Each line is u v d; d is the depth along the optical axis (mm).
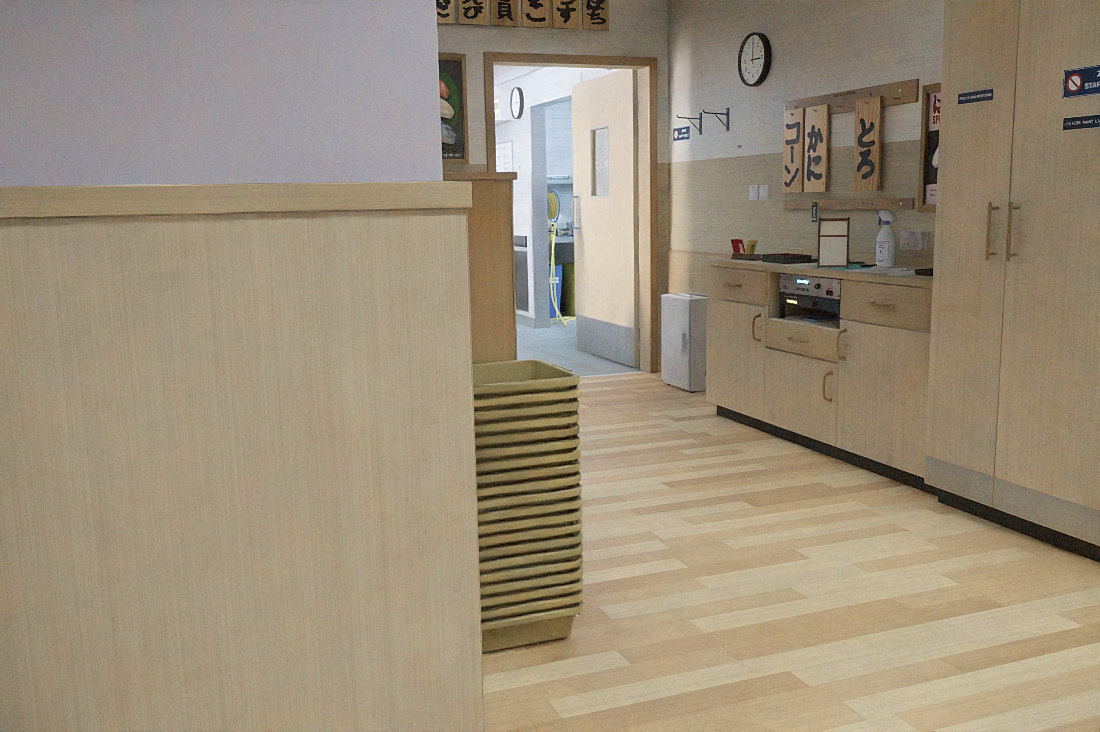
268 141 1469
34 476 1397
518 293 10151
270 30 1448
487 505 2636
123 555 1454
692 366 6321
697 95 6489
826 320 4830
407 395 1570
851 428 4463
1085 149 3163
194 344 1446
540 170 9545
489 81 6389
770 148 5760
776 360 4980
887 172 4846
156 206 1395
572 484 2729
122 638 1471
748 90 5926
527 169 9621
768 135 5768
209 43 1421
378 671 1621
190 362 1448
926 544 3523
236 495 1499
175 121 1421
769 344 5027
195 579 1496
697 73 6467
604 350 7786
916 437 4071
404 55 1520
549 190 10922
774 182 5749
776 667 2624
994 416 3604
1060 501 3359
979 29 3529
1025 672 2569
